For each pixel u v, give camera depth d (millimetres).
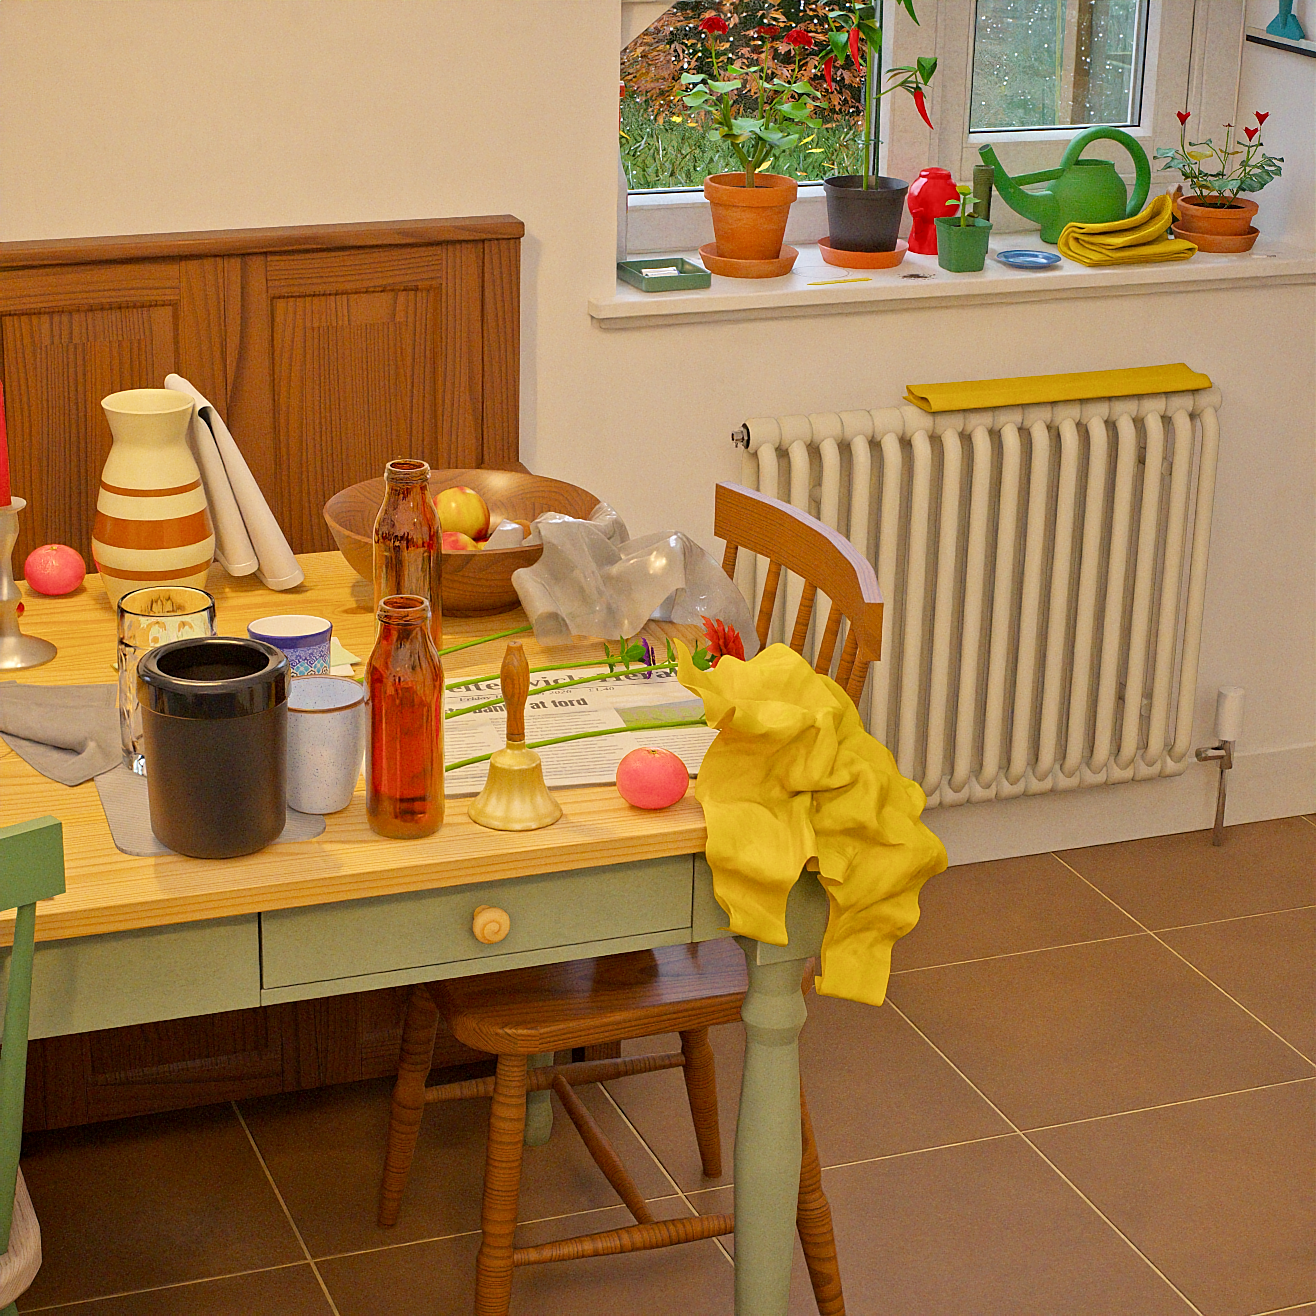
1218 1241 3227
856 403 3902
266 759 2327
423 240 3534
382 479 3069
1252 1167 3387
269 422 3553
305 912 2392
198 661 2381
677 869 2513
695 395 3808
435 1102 3495
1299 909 4088
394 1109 3138
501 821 2427
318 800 2429
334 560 3121
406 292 3570
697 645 2724
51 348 3421
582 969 2849
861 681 2735
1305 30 4063
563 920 2487
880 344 3885
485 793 2446
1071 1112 3507
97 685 2734
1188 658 4110
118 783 2497
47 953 2320
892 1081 3573
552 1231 3218
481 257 3583
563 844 2404
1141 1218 3272
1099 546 3989
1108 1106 3523
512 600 2918
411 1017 3087
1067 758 4099
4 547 2760
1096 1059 3640
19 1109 2253
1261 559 4242
